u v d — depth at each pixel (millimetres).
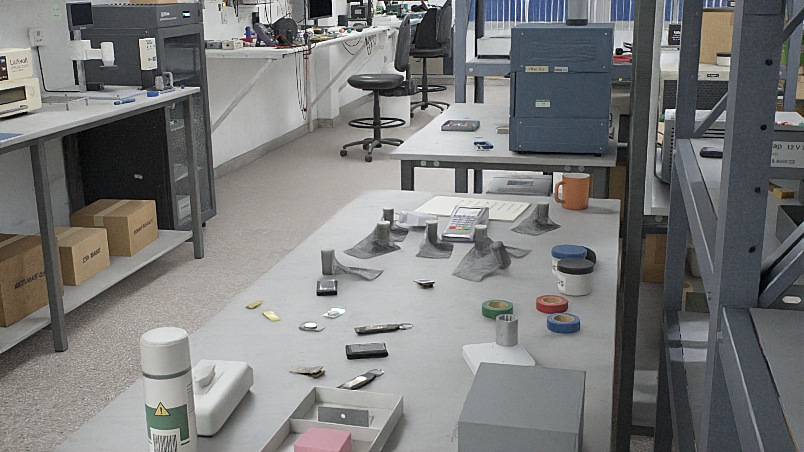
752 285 1124
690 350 2125
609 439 1363
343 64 9711
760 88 1063
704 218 1537
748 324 1078
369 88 7241
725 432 1182
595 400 1486
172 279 4551
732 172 1095
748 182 1094
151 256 4452
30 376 3468
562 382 1294
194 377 1473
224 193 6321
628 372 2572
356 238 2410
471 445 1192
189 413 1267
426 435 1382
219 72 6749
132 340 3797
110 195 5025
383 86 7190
